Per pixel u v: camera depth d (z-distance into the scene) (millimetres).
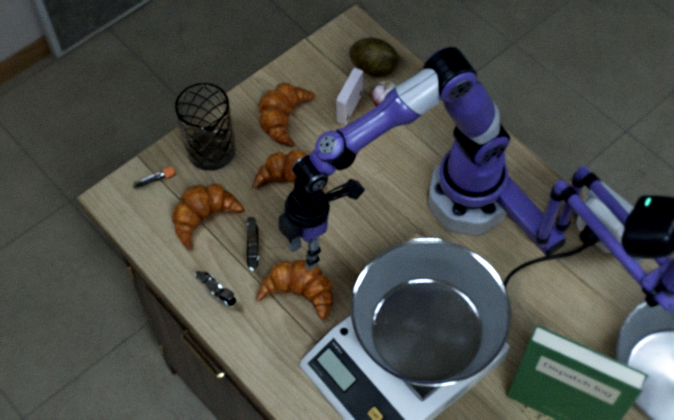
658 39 3147
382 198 1858
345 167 1490
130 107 3023
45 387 2580
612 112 3007
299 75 2002
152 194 1864
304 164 1482
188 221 1789
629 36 3153
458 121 1553
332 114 1954
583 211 1503
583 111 3009
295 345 1712
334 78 1998
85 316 2679
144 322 2670
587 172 1546
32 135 2973
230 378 1934
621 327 1634
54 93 3050
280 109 1906
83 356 2622
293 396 1667
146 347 2634
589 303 1750
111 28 3177
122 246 1809
